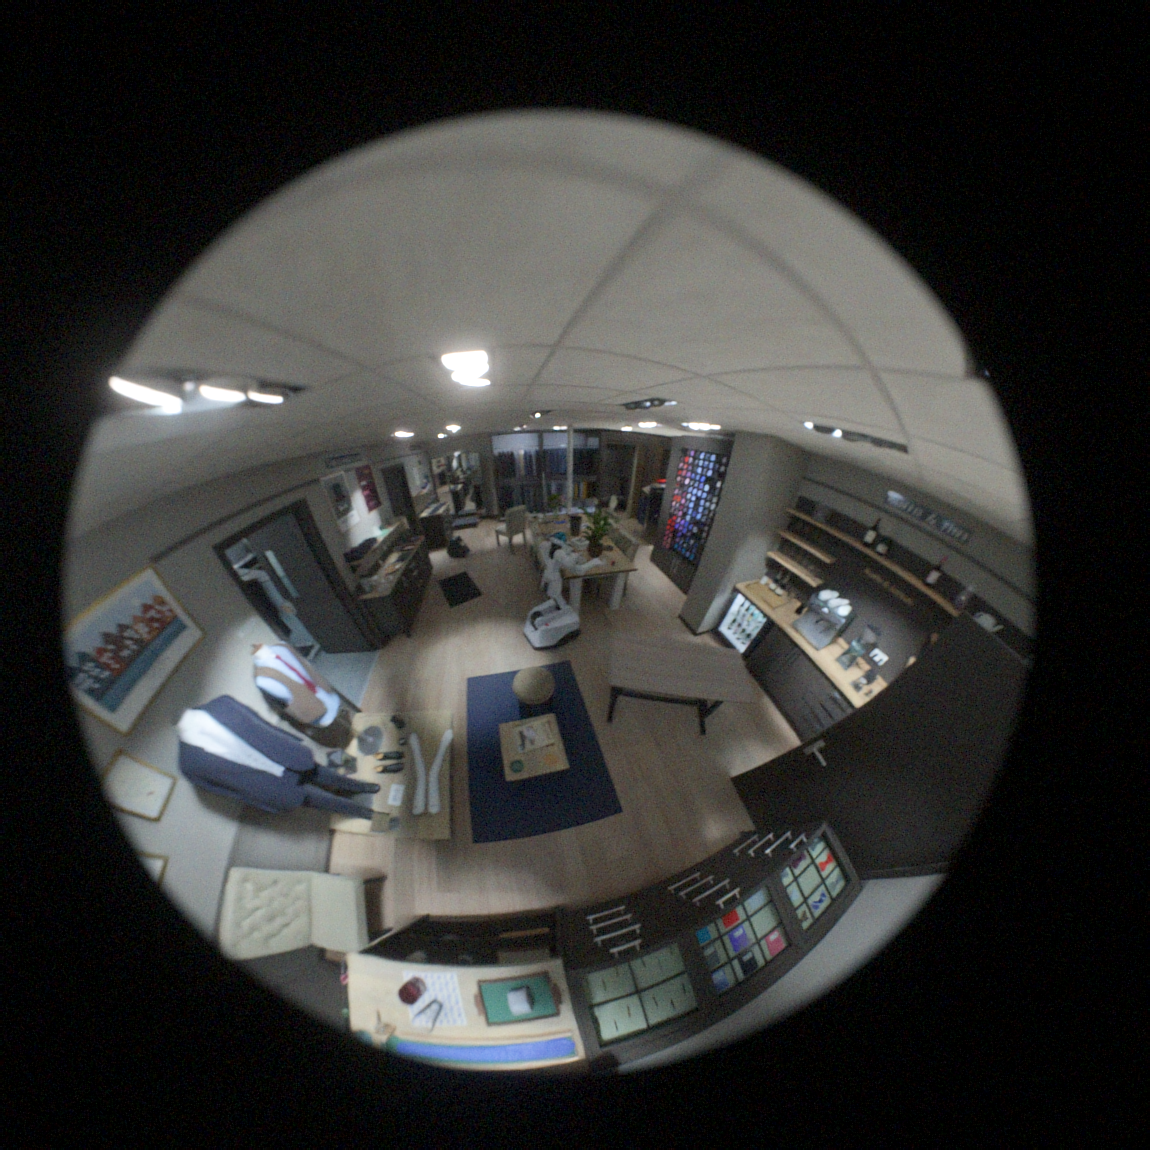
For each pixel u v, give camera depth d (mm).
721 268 112
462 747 1865
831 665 1285
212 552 661
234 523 816
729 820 1153
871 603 1103
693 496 3031
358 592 2433
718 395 772
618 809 1408
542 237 113
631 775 1633
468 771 1683
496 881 976
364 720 1874
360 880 637
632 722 2044
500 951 428
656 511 4937
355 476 2357
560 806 1462
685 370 570
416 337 338
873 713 485
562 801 1495
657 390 932
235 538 830
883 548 894
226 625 748
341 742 1586
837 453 958
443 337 371
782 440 1345
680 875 839
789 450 1411
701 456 2656
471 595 3771
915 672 320
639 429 4286
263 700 924
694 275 143
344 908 430
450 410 1474
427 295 202
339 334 218
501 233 102
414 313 244
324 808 870
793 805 792
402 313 232
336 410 675
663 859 1036
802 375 302
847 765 545
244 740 517
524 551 5023
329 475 1853
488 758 1791
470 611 3456
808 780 752
